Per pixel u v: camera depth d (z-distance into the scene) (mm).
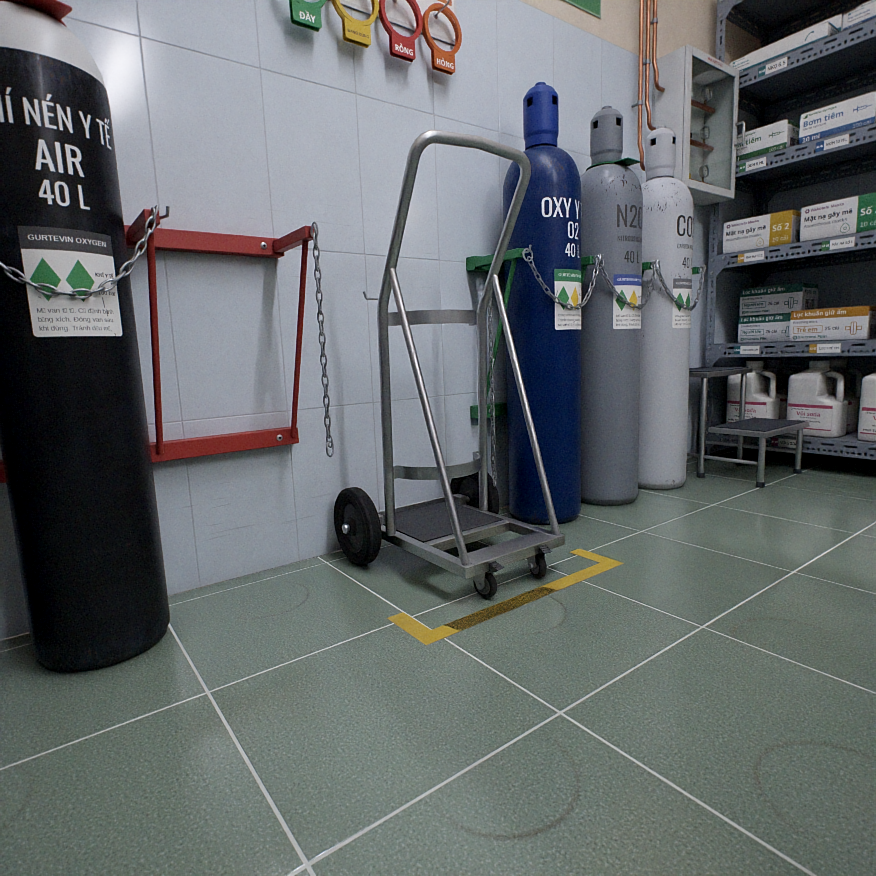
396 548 1556
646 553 1450
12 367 898
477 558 1210
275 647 1052
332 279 1464
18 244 870
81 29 1099
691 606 1152
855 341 2063
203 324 1287
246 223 1321
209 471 1328
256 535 1411
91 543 960
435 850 613
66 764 765
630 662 958
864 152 2256
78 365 923
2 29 835
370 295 1535
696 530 1610
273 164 1345
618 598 1200
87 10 1102
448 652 1012
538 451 1361
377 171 1510
